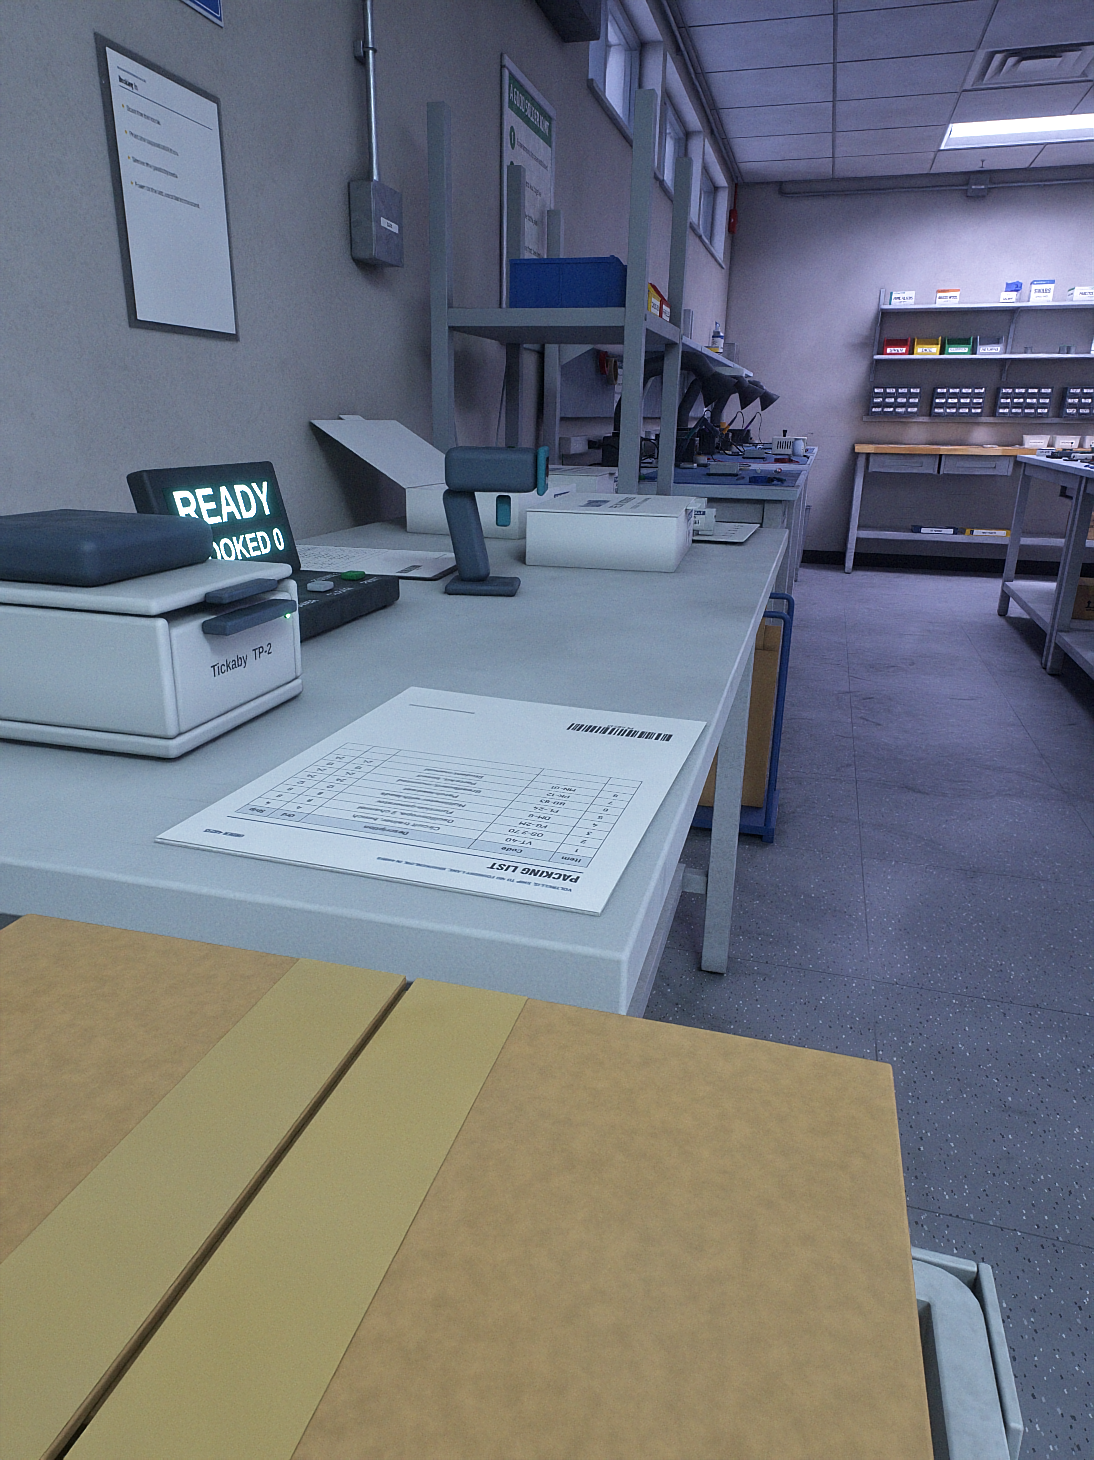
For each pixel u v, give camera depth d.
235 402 1.448
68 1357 0.118
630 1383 0.115
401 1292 0.126
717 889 1.968
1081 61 4.752
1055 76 4.917
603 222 3.478
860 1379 0.117
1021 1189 1.494
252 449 1.502
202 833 0.470
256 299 1.476
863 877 2.476
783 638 2.495
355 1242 0.133
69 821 0.486
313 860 0.444
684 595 1.127
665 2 3.944
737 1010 1.912
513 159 2.491
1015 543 5.671
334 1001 0.186
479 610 1.018
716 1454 0.108
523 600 1.077
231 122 1.382
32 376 1.084
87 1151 0.149
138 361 1.242
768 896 2.366
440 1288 0.127
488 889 0.421
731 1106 0.161
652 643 0.888
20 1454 0.107
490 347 2.481
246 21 1.396
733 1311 0.125
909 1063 1.771
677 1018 1.882
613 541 1.288
